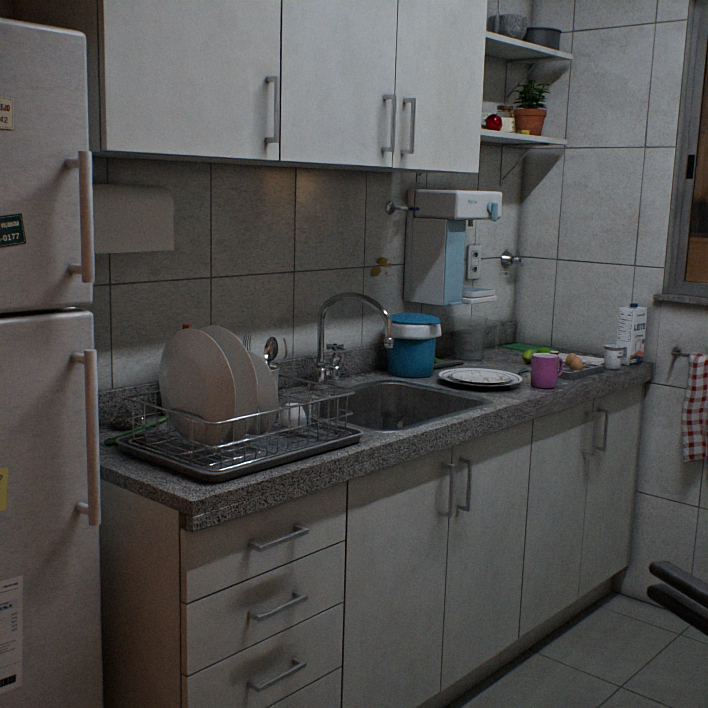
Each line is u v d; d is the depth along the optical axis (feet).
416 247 9.383
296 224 8.247
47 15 5.716
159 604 5.672
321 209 8.466
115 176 6.748
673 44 9.621
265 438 6.416
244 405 5.985
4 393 4.921
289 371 8.356
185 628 5.525
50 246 5.002
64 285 5.101
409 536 7.171
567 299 10.824
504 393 8.398
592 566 9.909
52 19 5.684
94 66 5.441
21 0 5.900
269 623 6.073
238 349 5.974
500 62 10.340
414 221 9.359
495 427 7.772
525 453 8.403
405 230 9.466
